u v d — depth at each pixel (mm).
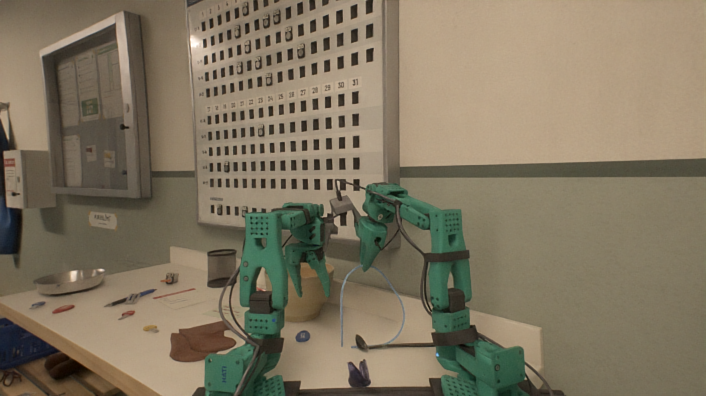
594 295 682
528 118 733
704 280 604
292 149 1084
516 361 533
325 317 945
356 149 932
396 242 904
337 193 740
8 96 2755
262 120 1151
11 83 2702
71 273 1325
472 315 798
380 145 887
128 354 808
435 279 589
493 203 777
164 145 1609
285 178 1098
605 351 679
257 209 1182
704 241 602
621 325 663
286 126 1086
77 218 2183
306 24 1021
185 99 1496
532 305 742
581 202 686
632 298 653
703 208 600
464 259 617
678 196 615
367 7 905
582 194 685
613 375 675
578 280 695
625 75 647
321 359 743
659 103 624
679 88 612
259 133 1155
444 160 839
